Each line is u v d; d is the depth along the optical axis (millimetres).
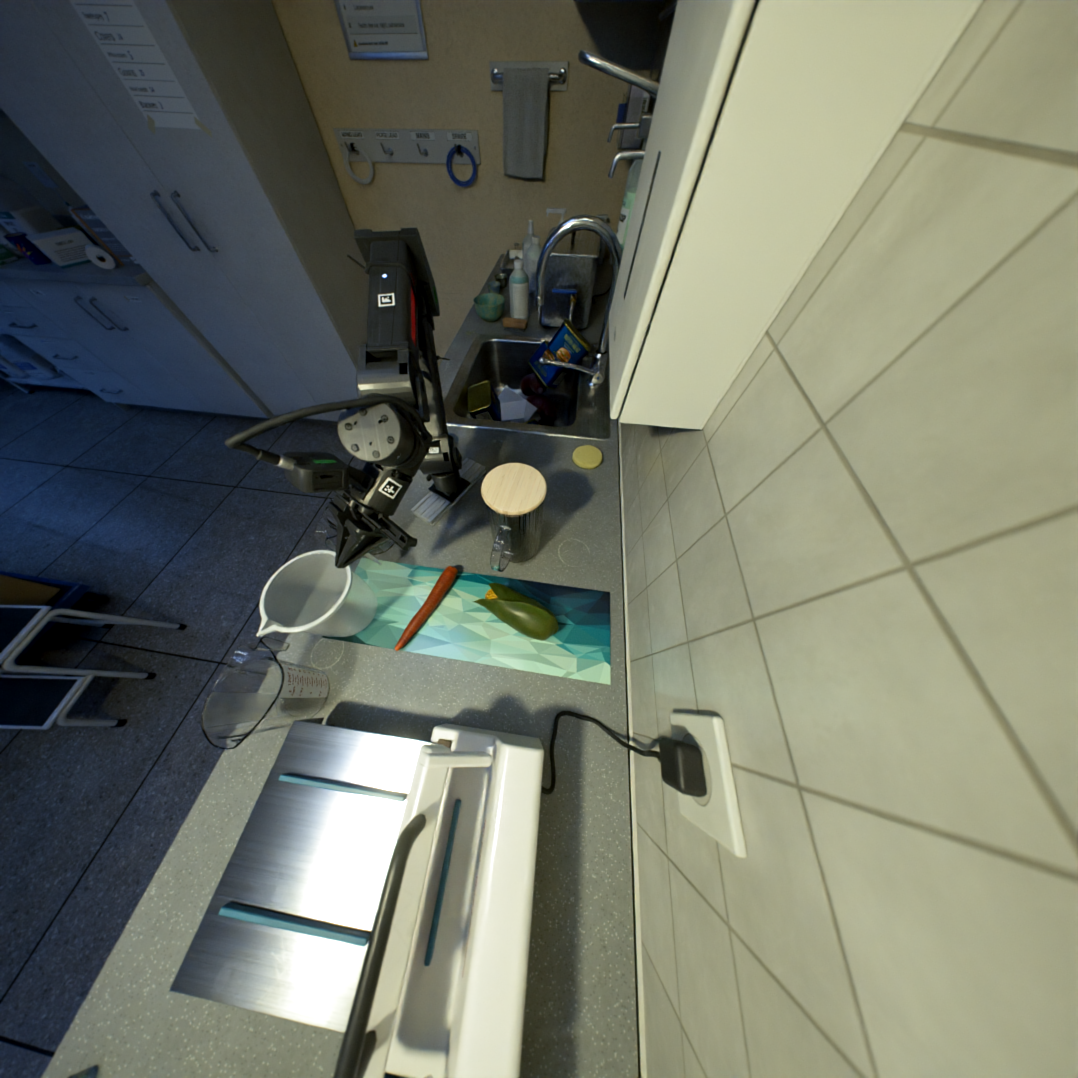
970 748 103
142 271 1391
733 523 251
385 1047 208
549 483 678
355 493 338
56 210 1660
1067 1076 79
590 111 1131
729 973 195
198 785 1077
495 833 282
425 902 294
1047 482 94
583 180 1282
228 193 1098
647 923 311
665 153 227
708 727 236
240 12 944
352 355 1620
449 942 280
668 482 404
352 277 1549
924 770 114
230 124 956
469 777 345
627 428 691
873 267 159
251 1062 284
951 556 114
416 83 1134
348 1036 179
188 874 350
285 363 1698
